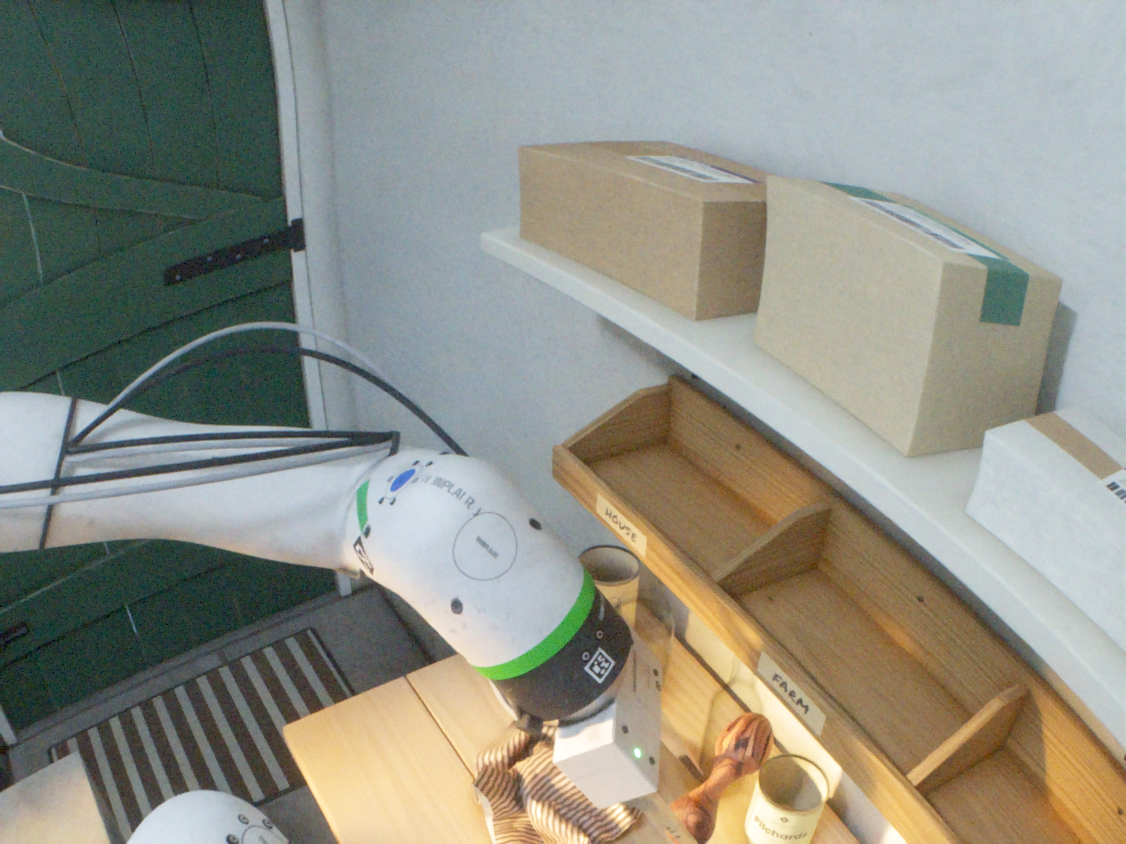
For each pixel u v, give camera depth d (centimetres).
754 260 57.3
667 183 53.4
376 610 236.8
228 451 60.0
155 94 112.7
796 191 44.1
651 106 68.8
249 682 222.4
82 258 133.7
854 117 50.3
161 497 58.6
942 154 46.1
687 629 117.6
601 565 114.9
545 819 96.3
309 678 222.5
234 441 56.4
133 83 109.8
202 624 225.2
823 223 44.1
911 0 42.9
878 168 52.1
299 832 197.8
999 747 73.5
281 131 131.2
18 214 116.6
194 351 168.6
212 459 52.1
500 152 97.1
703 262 55.5
